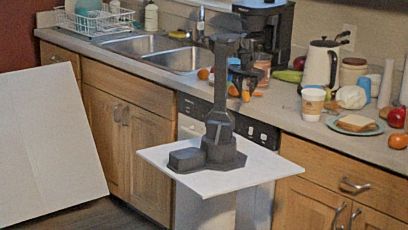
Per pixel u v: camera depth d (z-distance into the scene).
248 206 2.862
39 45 4.242
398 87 2.783
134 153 3.495
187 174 2.274
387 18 2.770
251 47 2.485
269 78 2.885
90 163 3.607
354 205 2.385
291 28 3.053
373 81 2.727
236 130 2.801
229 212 2.408
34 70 3.531
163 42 3.811
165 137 3.225
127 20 4.077
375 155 2.234
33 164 3.445
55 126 3.540
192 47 3.576
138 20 4.156
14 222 3.348
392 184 2.232
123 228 3.632
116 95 3.491
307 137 2.459
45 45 3.999
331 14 2.993
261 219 2.814
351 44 2.940
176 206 3.301
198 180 2.231
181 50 3.545
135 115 3.392
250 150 2.461
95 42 3.689
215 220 2.406
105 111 3.623
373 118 2.537
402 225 2.240
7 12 4.039
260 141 2.700
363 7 2.851
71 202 3.517
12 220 3.345
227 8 3.486
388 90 2.595
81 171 3.574
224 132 2.321
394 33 2.761
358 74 2.802
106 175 3.790
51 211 3.453
